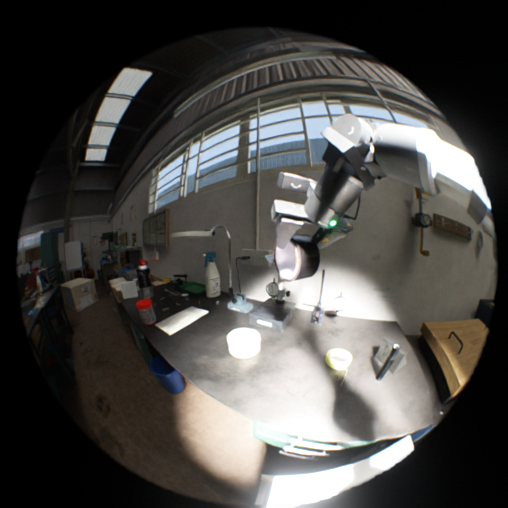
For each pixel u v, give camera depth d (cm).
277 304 68.0
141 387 73.1
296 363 36.9
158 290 92.4
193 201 101.3
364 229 53.2
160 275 146.7
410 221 40.1
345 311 62.5
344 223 22.2
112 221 348.6
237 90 76.7
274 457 34.6
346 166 13.5
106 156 237.4
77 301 137.6
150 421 44.6
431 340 23.0
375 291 54.0
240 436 52.3
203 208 96.8
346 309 62.1
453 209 20.7
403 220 42.2
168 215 120.1
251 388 28.6
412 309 43.5
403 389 15.5
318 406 21.4
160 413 56.0
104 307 186.0
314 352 40.9
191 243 108.4
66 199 161.7
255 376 32.6
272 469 24.4
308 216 20.2
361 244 55.0
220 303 79.2
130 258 216.4
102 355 84.2
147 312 49.9
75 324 100.6
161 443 29.7
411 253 42.3
